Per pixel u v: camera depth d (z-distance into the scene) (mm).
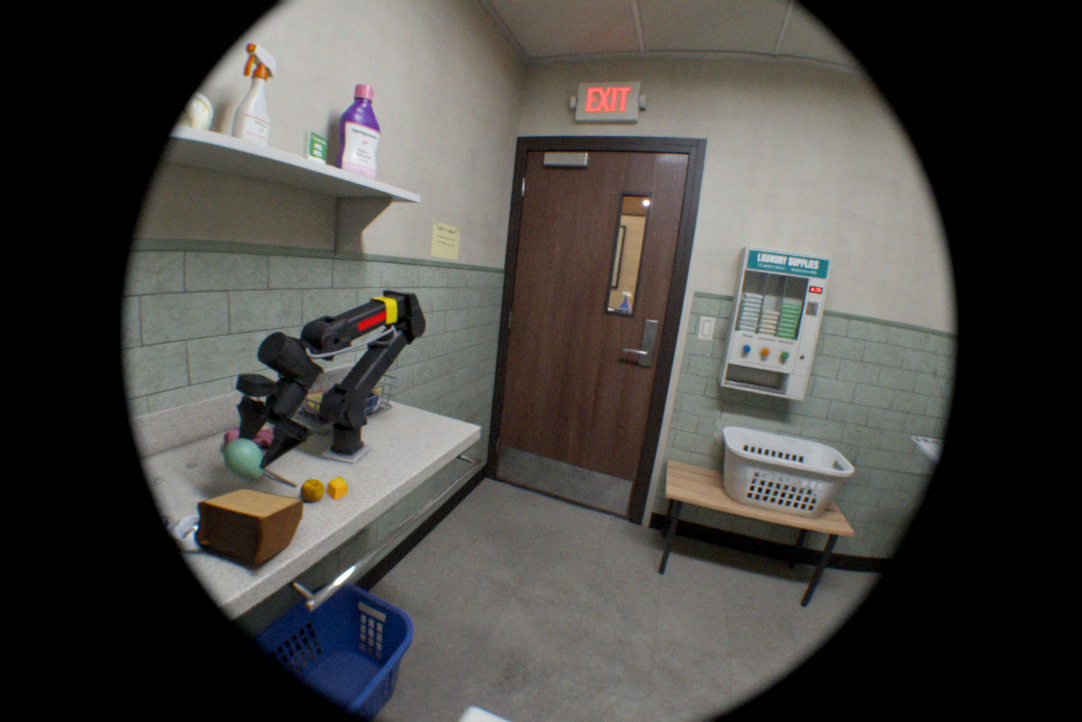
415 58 1181
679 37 1515
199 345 720
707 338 1811
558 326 2085
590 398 2069
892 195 1437
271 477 656
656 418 1939
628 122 1809
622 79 1799
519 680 1105
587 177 1930
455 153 1514
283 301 909
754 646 1256
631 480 2042
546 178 2007
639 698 1057
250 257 805
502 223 2030
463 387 1902
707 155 1712
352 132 876
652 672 1162
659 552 1825
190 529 465
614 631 1339
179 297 664
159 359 637
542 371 2152
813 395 1666
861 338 1562
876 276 1512
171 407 666
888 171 1428
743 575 1674
